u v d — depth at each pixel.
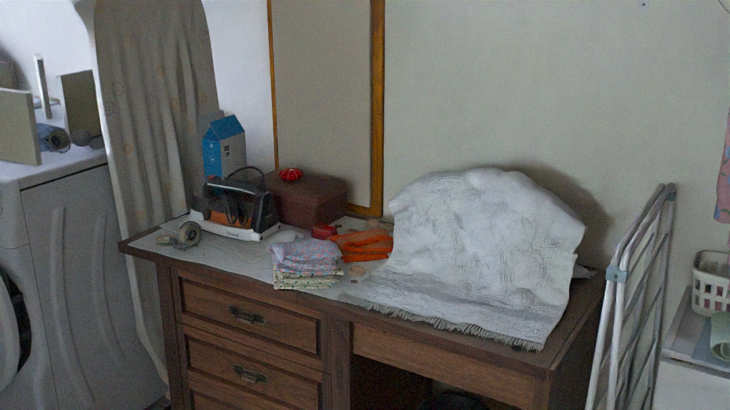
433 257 1.848
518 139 2.050
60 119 2.577
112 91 2.107
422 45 2.112
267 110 2.485
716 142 1.791
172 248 2.051
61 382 2.214
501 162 2.099
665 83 1.809
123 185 2.181
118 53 2.108
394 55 2.169
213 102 2.470
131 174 2.209
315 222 2.153
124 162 2.177
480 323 1.636
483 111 2.078
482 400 2.399
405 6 2.102
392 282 1.858
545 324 1.644
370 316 1.693
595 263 2.048
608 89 1.883
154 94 2.246
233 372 2.044
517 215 1.730
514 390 1.591
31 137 2.028
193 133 2.406
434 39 2.087
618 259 1.433
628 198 1.944
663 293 1.944
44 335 2.127
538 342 1.583
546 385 1.528
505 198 1.771
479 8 1.991
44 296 2.103
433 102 2.151
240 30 2.437
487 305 1.716
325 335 1.816
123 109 2.149
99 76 2.063
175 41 2.285
